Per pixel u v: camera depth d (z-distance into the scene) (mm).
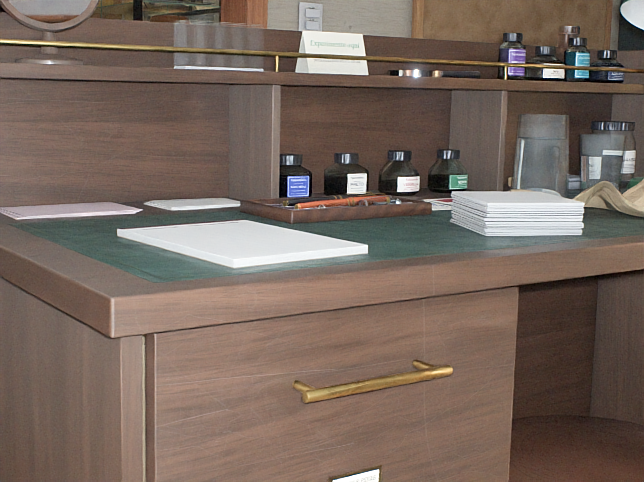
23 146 1187
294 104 1396
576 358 1793
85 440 816
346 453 856
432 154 1555
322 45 1345
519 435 1251
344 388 798
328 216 1130
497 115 1478
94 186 1245
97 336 778
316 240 934
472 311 919
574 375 1797
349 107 1451
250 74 1215
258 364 791
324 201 1175
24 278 856
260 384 795
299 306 792
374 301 835
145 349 751
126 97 1253
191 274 792
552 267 955
